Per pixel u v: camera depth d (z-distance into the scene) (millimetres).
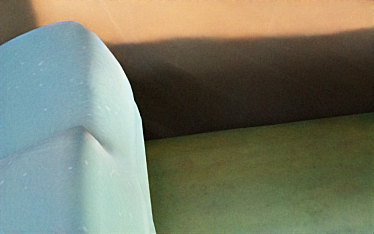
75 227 59
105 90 81
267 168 90
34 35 92
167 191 91
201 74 104
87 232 59
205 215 88
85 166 65
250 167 90
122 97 83
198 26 99
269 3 95
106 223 63
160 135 112
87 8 99
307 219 85
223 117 109
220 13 97
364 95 103
